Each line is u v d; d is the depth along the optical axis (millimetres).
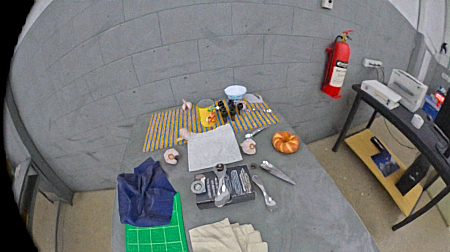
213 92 969
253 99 864
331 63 1022
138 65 674
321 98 1369
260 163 541
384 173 1146
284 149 563
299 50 984
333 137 1865
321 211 391
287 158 559
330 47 1044
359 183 1306
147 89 781
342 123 1817
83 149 748
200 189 387
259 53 910
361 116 1943
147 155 540
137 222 302
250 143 551
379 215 980
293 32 884
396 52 1387
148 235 300
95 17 370
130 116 825
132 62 647
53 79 352
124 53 594
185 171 500
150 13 535
